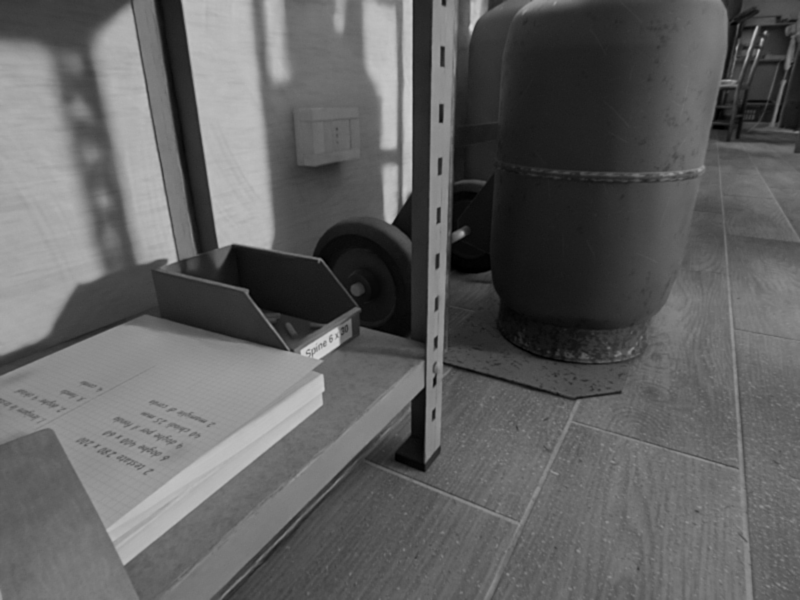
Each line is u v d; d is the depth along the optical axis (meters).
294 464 0.324
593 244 0.605
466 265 1.043
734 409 0.595
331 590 0.381
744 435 0.549
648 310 0.656
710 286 0.982
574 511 0.452
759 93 5.918
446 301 0.691
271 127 0.684
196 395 0.346
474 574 0.393
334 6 0.745
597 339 0.675
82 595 0.205
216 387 0.355
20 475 0.266
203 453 0.289
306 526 0.440
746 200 1.795
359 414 0.375
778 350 0.732
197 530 0.275
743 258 1.150
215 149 0.612
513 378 0.659
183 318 0.466
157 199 0.558
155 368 0.382
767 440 0.540
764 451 0.523
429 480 0.492
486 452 0.530
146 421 0.318
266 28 0.643
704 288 0.972
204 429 0.310
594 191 0.581
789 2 5.501
